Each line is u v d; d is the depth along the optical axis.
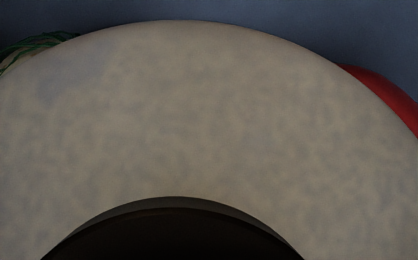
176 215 0.086
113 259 0.086
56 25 0.363
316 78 0.117
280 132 0.111
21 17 0.365
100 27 0.360
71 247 0.086
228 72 0.114
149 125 0.109
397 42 0.342
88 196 0.105
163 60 0.115
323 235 0.106
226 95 0.112
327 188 0.109
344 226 0.108
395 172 0.115
